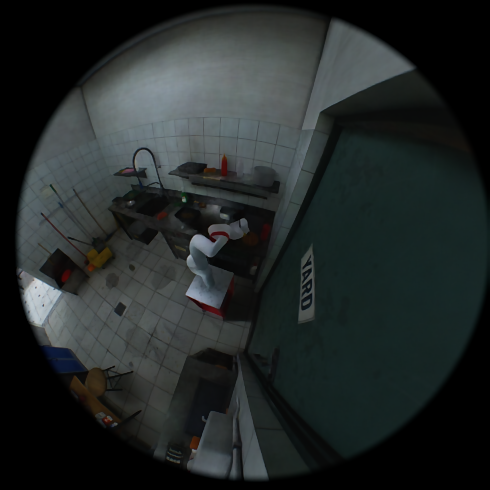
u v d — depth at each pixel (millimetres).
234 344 1400
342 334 191
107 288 1411
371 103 119
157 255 2040
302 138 724
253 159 1220
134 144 1191
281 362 384
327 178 472
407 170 116
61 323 702
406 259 114
